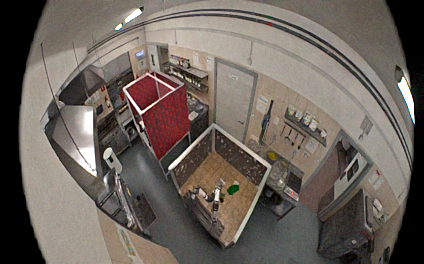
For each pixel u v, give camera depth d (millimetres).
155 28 3547
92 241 313
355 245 742
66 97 1104
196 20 2381
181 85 2301
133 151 3474
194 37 2667
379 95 490
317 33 1075
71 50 745
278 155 2474
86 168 526
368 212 661
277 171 2274
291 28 1326
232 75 2487
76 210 295
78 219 279
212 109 3425
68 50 609
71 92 1208
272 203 2514
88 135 747
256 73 2091
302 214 2425
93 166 603
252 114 2527
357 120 998
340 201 1592
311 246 1861
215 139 2460
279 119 2169
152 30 3661
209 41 2456
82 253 181
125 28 3349
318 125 1624
